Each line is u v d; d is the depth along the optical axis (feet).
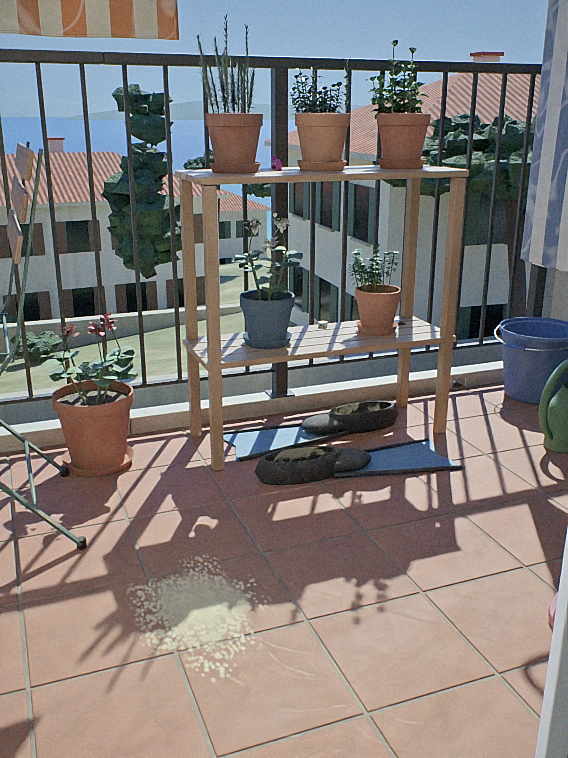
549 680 3.240
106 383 6.201
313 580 5.071
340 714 3.940
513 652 4.395
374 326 7.095
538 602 4.845
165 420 7.477
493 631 4.573
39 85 6.246
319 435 7.298
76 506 6.021
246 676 4.206
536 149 6.701
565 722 3.307
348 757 3.677
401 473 6.543
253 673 4.228
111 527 5.716
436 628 4.599
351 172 6.295
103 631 4.569
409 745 3.747
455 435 7.364
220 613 4.727
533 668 4.269
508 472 6.601
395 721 3.895
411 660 4.330
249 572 5.158
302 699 4.041
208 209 5.880
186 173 6.179
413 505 6.043
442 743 3.760
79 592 4.941
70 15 5.276
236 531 5.664
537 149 6.687
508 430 7.477
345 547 5.457
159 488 6.311
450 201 6.709
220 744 3.752
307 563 5.262
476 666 4.284
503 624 4.636
